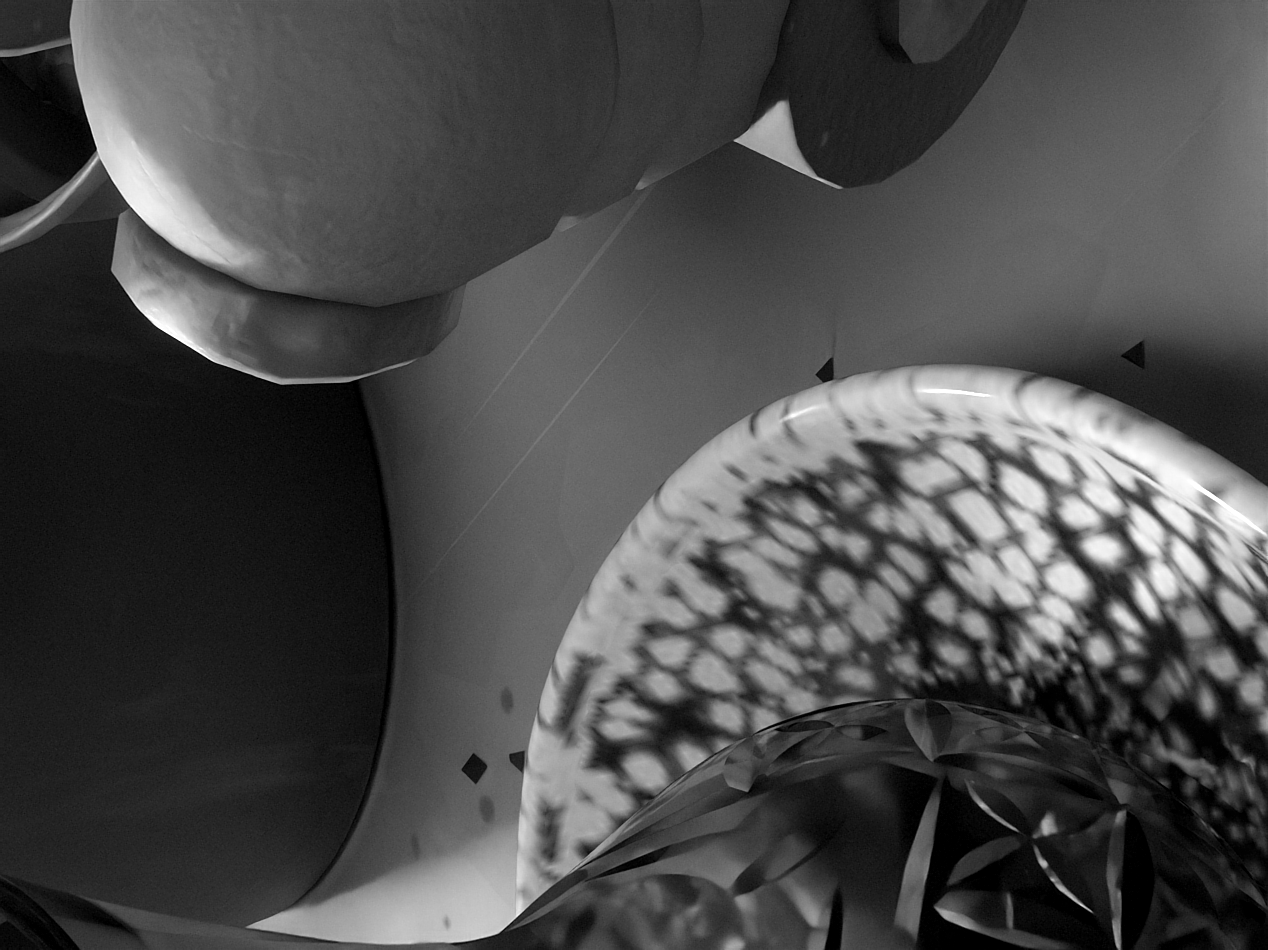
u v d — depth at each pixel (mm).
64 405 238
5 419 232
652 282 224
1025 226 186
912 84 59
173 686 242
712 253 216
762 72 54
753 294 212
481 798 252
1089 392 152
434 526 256
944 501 173
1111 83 178
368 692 262
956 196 191
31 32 55
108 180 142
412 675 262
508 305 243
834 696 192
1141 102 176
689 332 220
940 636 183
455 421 252
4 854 232
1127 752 172
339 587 257
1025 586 174
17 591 228
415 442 259
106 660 235
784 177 208
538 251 238
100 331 246
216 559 245
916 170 195
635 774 201
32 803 232
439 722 258
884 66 57
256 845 260
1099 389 181
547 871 205
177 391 248
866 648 188
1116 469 154
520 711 245
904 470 172
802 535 184
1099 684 173
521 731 245
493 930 252
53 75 168
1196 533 151
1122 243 178
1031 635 176
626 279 227
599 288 230
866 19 55
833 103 56
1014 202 186
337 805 267
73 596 232
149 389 246
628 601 194
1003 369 158
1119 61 177
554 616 239
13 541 228
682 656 196
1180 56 173
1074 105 181
